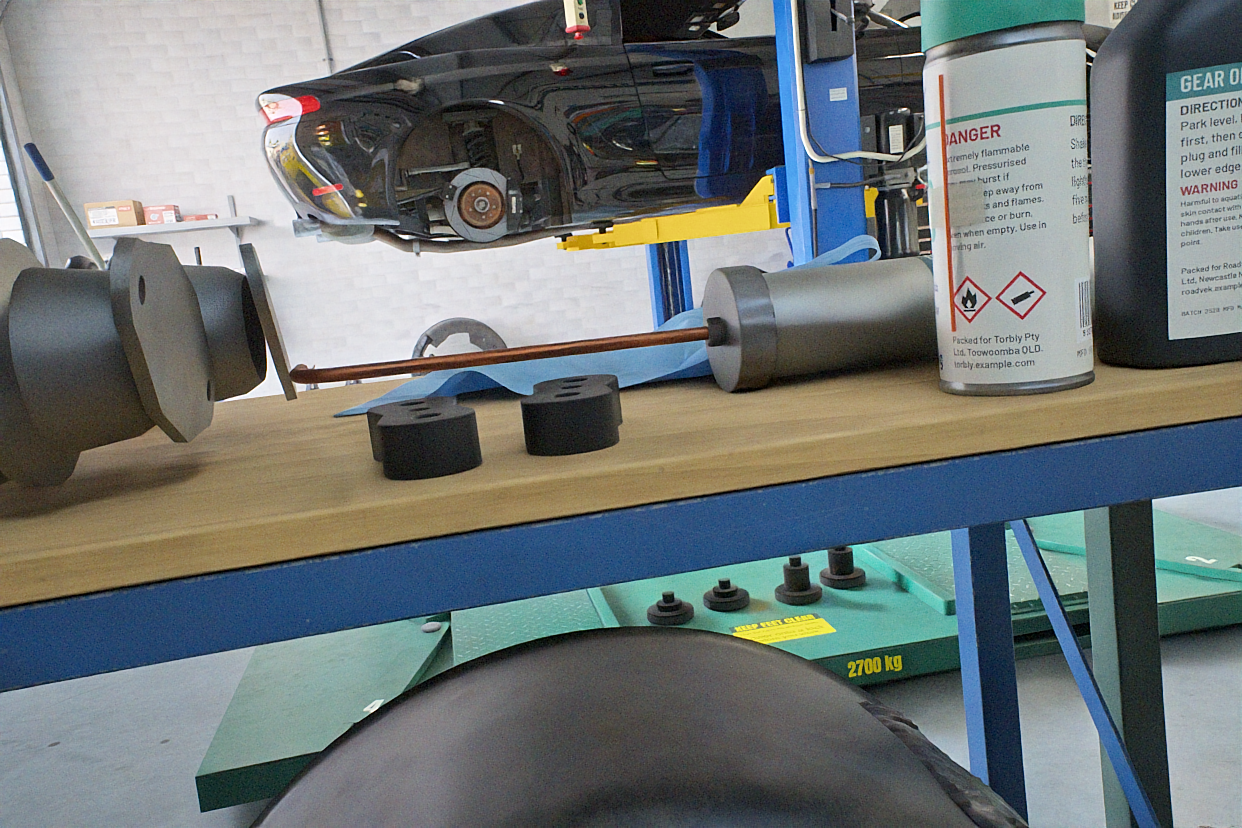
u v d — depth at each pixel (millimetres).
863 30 5082
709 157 5020
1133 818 983
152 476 528
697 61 4909
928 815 665
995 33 452
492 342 7883
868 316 567
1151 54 476
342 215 4877
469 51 4766
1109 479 463
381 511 409
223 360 569
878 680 2136
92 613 399
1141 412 459
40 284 435
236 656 2815
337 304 8040
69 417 435
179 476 518
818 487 441
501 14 5010
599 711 734
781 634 2246
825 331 563
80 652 400
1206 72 472
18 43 7454
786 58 4375
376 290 8073
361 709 2062
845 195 4442
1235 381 464
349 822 723
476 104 5071
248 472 507
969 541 946
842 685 919
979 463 452
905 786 695
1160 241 488
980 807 712
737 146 5034
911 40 5075
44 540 411
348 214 4853
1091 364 484
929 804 680
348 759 819
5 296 426
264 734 2065
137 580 398
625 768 653
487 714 763
